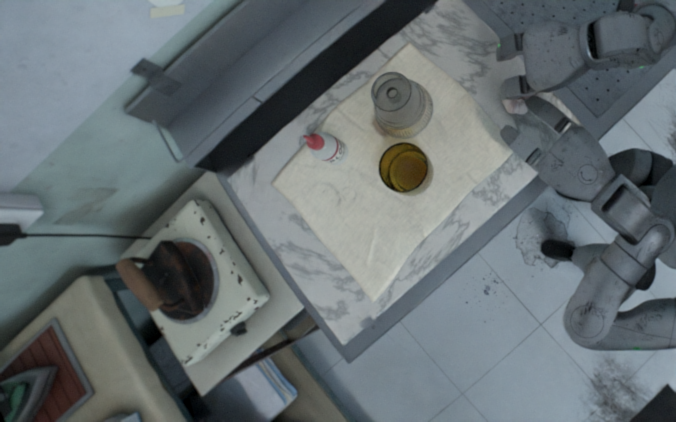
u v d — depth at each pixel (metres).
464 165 0.695
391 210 0.680
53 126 0.487
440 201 0.682
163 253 0.675
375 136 0.707
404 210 0.680
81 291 0.695
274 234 0.673
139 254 0.720
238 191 0.688
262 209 0.682
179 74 0.586
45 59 0.417
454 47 0.740
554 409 1.420
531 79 0.502
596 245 0.962
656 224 0.489
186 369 0.739
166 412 0.661
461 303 1.507
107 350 0.671
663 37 0.460
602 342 0.490
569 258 1.489
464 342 1.477
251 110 0.647
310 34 0.675
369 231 0.673
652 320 0.469
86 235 0.633
